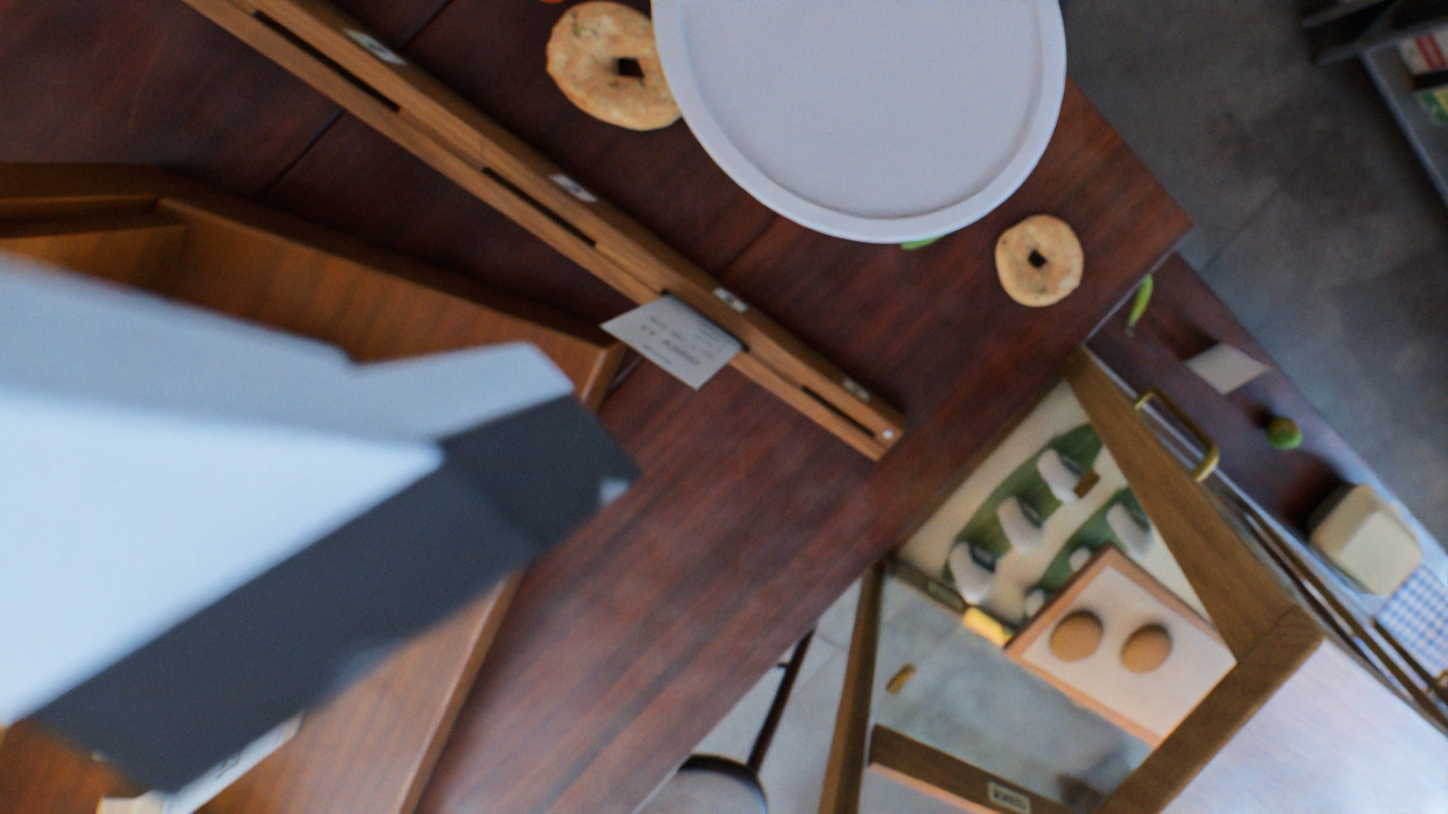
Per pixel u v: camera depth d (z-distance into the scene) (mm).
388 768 433
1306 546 906
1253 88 1654
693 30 237
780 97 252
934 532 667
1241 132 1680
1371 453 2186
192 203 327
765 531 507
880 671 1827
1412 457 2256
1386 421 2163
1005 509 654
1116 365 722
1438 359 2152
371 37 346
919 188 278
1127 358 724
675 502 479
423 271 376
